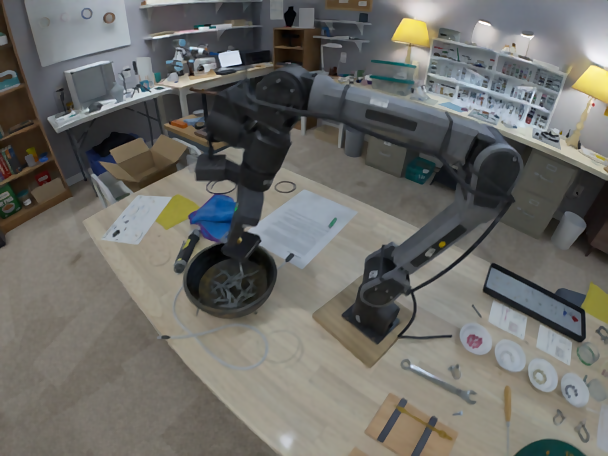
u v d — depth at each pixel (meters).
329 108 0.318
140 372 1.144
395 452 0.378
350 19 2.536
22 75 1.497
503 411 0.416
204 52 2.576
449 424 0.412
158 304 0.605
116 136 2.367
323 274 0.696
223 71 2.728
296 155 2.857
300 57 3.128
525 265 1.721
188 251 0.707
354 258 0.739
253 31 3.358
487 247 1.867
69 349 1.171
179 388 1.110
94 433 0.887
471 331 0.554
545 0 1.422
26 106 1.766
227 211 0.838
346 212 0.890
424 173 2.406
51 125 1.875
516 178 0.287
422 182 2.473
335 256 0.744
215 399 1.089
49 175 2.132
